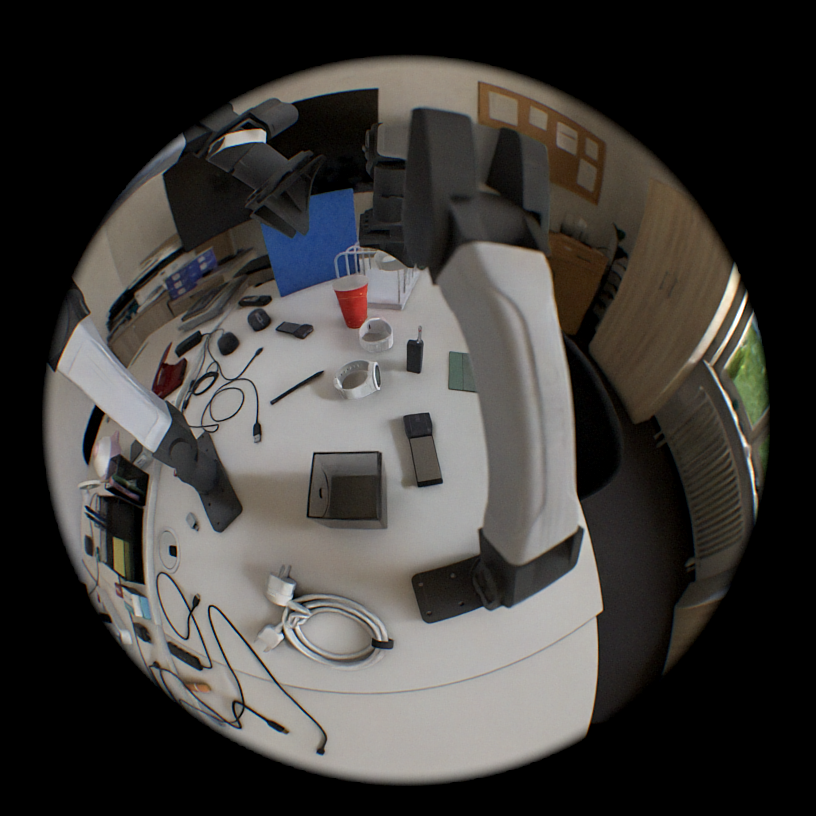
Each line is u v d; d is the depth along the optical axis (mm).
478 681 154
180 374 403
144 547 185
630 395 1205
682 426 824
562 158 561
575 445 337
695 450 675
